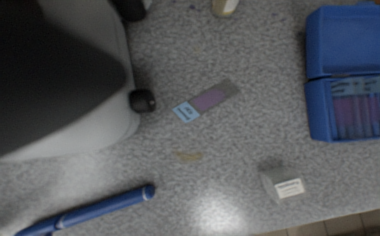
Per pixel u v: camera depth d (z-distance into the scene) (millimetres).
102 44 89
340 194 146
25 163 127
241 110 141
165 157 135
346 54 140
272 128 143
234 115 141
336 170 146
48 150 88
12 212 126
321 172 145
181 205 135
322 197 145
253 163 141
